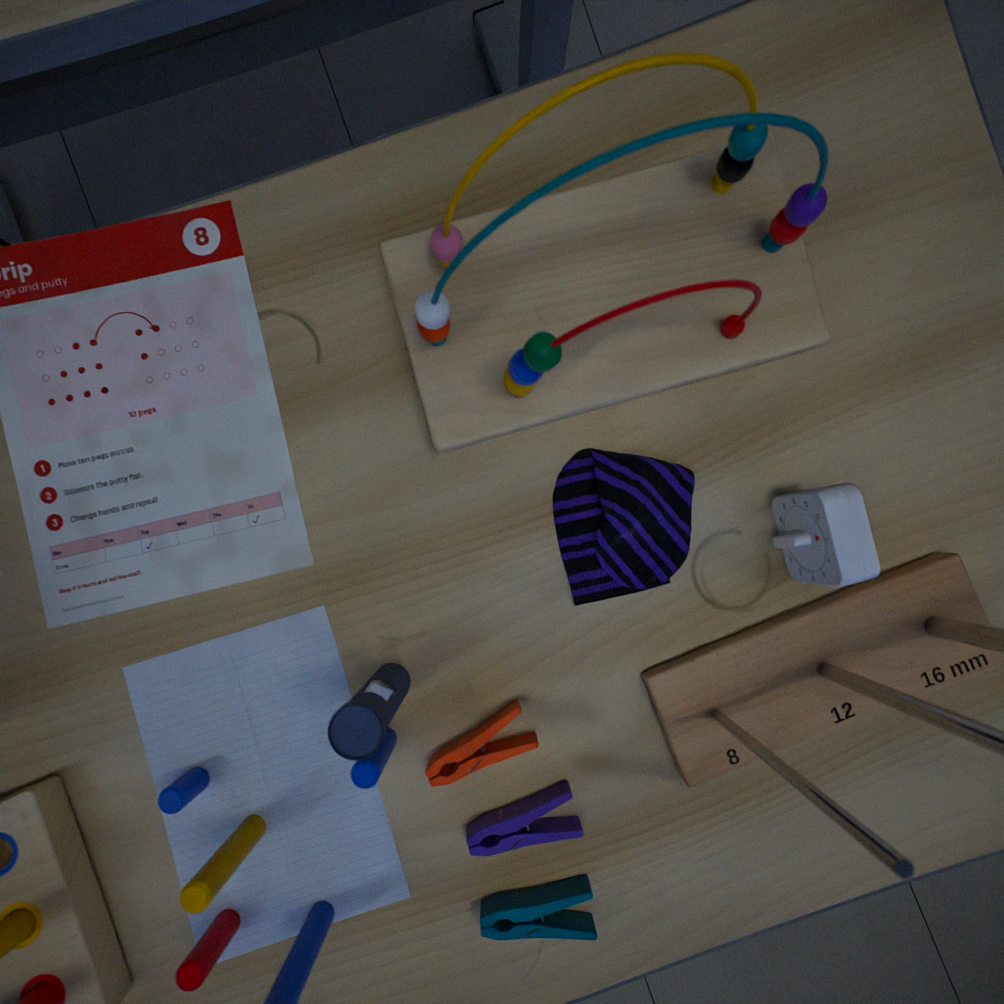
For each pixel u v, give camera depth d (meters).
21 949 0.384
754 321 0.406
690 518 0.420
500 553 0.422
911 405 0.426
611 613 0.420
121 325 0.427
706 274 0.407
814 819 0.415
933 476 0.424
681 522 0.420
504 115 0.434
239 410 0.425
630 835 0.414
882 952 1.133
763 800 0.415
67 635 0.419
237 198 0.431
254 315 0.427
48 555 0.420
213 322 0.427
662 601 0.421
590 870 0.413
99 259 0.428
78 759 0.415
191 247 0.429
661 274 0.407
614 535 0.406
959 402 0.427
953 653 0.402
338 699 0.417
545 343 0.324
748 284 0.315
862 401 0.426
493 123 0.434
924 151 0.434
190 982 0.361
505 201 0.432
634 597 0.421
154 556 0.420
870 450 0.425
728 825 0.415
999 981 1.132
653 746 0.417
